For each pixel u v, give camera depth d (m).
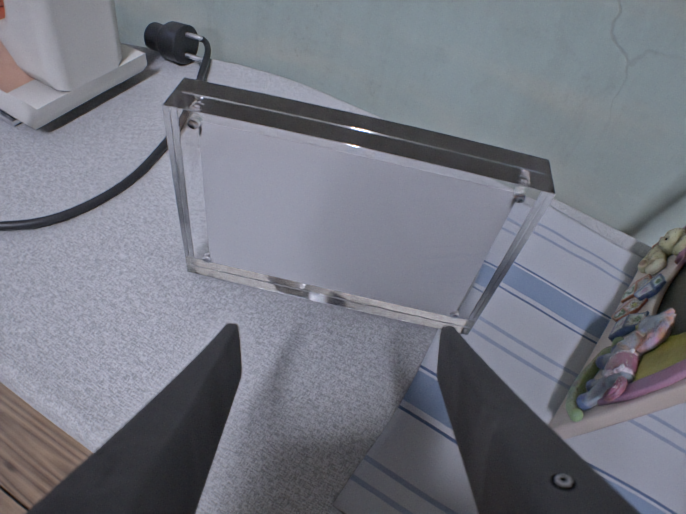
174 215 0.329
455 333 0.120
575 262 0.368
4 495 0.925
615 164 0.454
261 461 0.235
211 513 0.217
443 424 0.263
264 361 0.271
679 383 0.197
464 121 0.504
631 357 0.241
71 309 0.270
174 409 0.084
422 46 0.473
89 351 0.256
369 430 0.255
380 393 0.271
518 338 0.311
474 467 0.090
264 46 0.560
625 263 0.378
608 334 0.313
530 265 0.357
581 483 0.066
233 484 0.226
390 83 0.516
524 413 0.084
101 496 0.062
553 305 0.335
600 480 0.066
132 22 0.630
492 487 0.079
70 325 0.263
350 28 0.497
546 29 0.409
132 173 0.339
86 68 0.354
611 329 0.315
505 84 0.458
